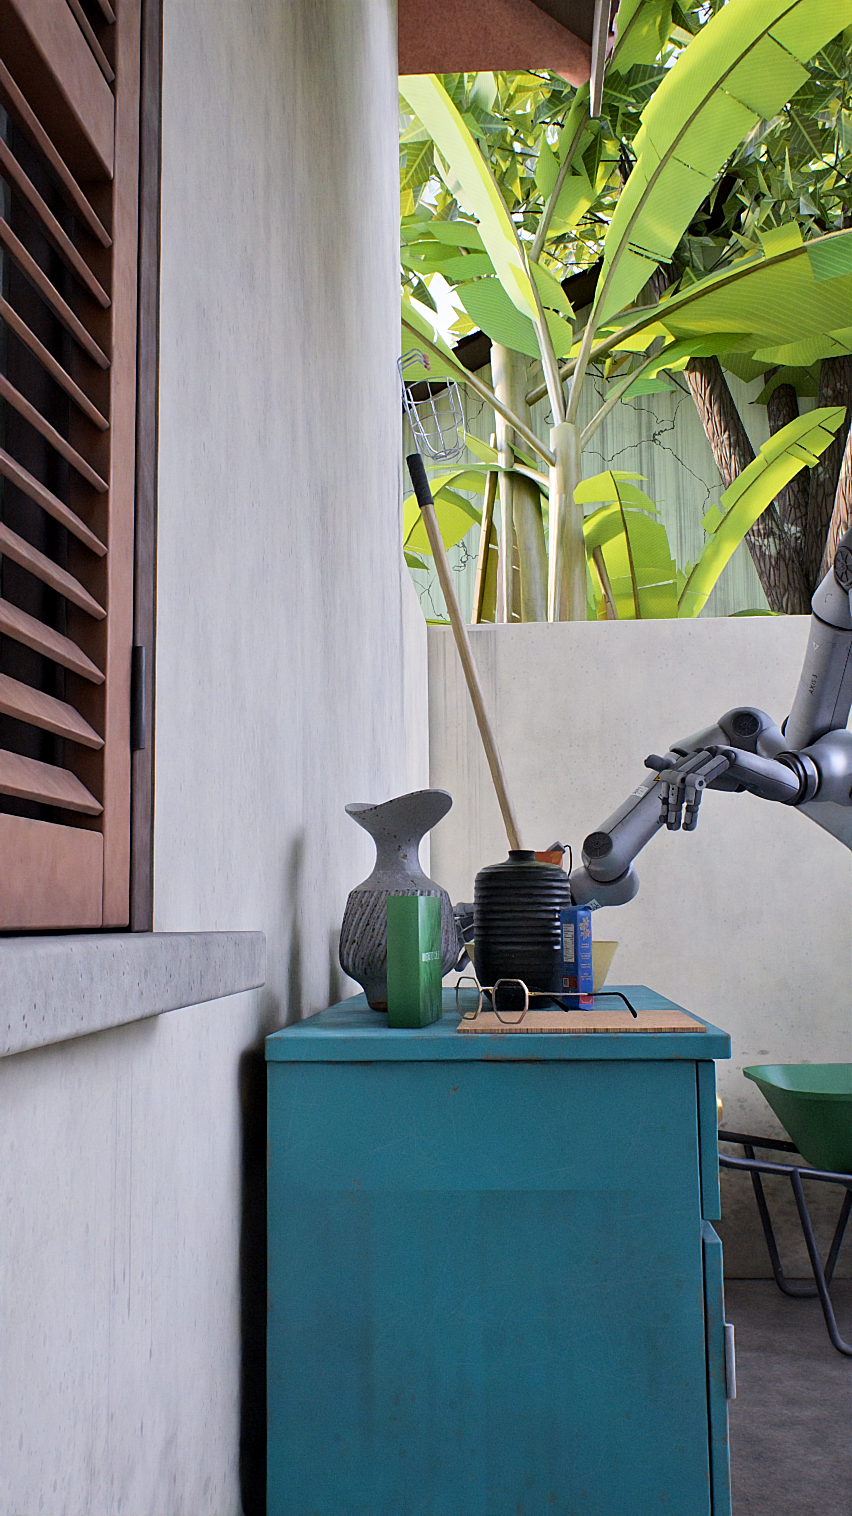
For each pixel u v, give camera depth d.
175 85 1.058
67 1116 0.762
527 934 1.505
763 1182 3.639
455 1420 1.172
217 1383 1.111
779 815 3.746
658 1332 1.168
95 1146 0.810
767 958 3.704
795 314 5.199
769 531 6.845
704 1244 1.177
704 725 3.788
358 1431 1.176
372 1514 1.168
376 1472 1.172
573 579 4.792
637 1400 1.163
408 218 6.405
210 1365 1.088
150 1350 0.918
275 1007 1.403
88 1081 0.800
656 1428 1.160
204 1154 1.082
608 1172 1.186
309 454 1.712
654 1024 1.231
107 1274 0.828
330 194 1.963
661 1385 1.163
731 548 5.456
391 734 2.729
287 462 1.545
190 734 1.064
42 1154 0.722
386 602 2.680
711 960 3.714
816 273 4.745
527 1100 1.198
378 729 2.480
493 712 3.834
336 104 2.053
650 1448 1.158
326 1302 1.191
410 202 6.432
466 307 5.270
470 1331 1.179
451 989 1.959
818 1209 3.621
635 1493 1.155
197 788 1.084
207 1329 1.081
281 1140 1.209
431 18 3.620
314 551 1.738
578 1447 1.162
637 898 3.747
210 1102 1.106
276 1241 1.200
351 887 2.044
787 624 3.804
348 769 2.036
